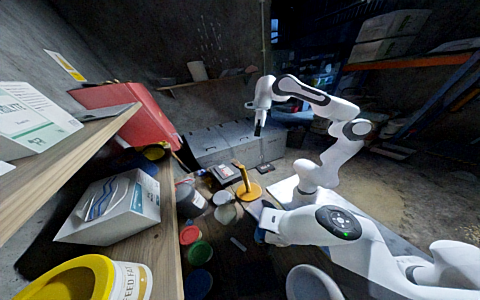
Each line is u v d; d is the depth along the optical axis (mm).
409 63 1555
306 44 7019
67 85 573
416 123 2147
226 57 1455
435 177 1581
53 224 293
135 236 329
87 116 351
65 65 628
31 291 176
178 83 1434
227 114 1931
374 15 4617
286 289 429
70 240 255
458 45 1269
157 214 360
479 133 1827
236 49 1443
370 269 198
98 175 471
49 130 210
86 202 306
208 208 788
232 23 1287
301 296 443
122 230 305
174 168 1390
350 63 2054
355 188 1594
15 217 99
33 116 200
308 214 238
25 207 106
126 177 374
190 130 1861
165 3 1046
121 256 294
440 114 2026
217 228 678
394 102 2390
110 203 294
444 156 1781
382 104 2544
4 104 174
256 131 680
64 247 289
